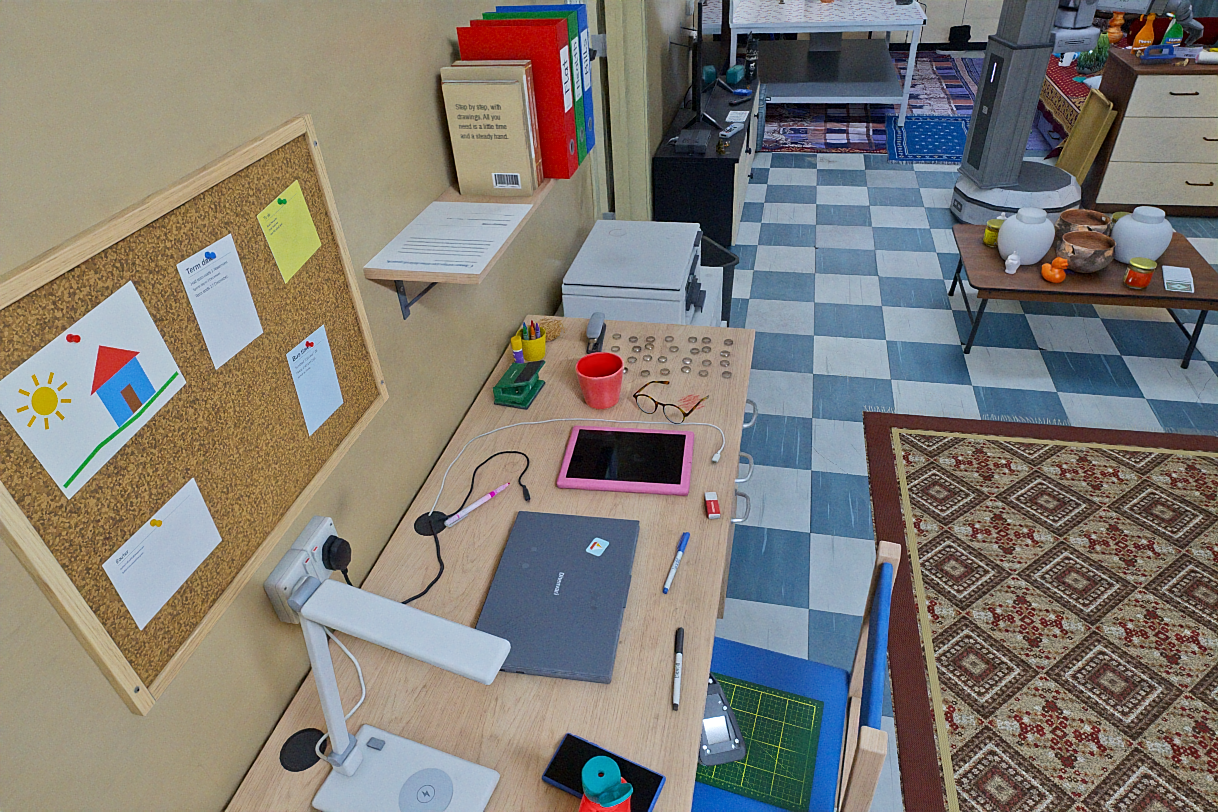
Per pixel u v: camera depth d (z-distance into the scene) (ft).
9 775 2.448
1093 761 5.792
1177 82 12.131
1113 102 12.986
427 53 4.756
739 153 12.275
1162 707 6.107
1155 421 8.966
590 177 8.852
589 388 5.510
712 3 13.201
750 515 8.107
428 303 5.067
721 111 14.212
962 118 18.395
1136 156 12.872
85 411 2.555
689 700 3.697
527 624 4.015
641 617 4.109
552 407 5.702
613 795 2.606
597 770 2.737
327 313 3.879
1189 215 13.380
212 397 3.134
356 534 4.420
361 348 4.224
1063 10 11.638
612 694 3.747
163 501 2.926
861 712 3.772
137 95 2.700
